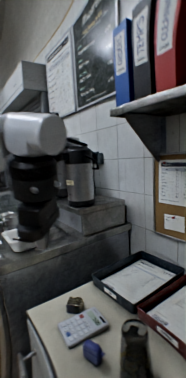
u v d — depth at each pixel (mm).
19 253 879
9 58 2710
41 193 359
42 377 609
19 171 337
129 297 757
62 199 1267
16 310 827
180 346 523
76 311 696
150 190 1038
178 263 966
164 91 602
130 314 683
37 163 341
